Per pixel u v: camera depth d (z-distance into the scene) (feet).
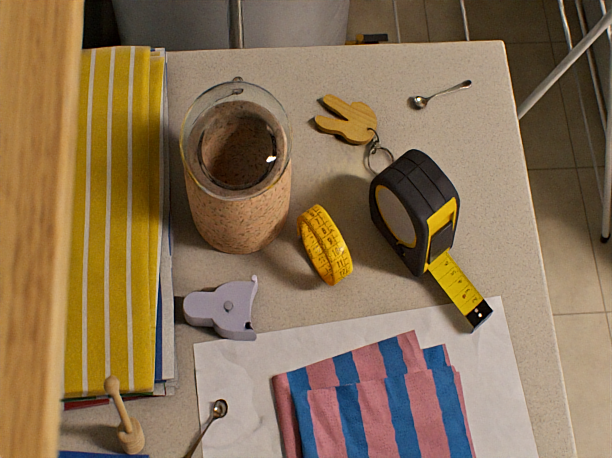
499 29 6.680
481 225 2.675
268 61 2.886
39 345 1.103
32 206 1.180
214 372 2.455
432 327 2.533
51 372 1.094
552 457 2.400
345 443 2.375
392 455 2.367
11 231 1.164
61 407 2.380
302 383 2.444
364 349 2.493
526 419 2.436
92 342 2.361
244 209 2.379
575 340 5.698
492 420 2.431
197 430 2.392
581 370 5.618
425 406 2.425
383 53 2.917
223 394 2.431
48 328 1.113
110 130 2.626
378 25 6.650
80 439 2.370
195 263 2.588
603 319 5.764
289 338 2.503
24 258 1.149
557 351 2.525
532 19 6.730
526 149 6.263
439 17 6.703
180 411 2.411
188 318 2.475
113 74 2.705
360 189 2.709
